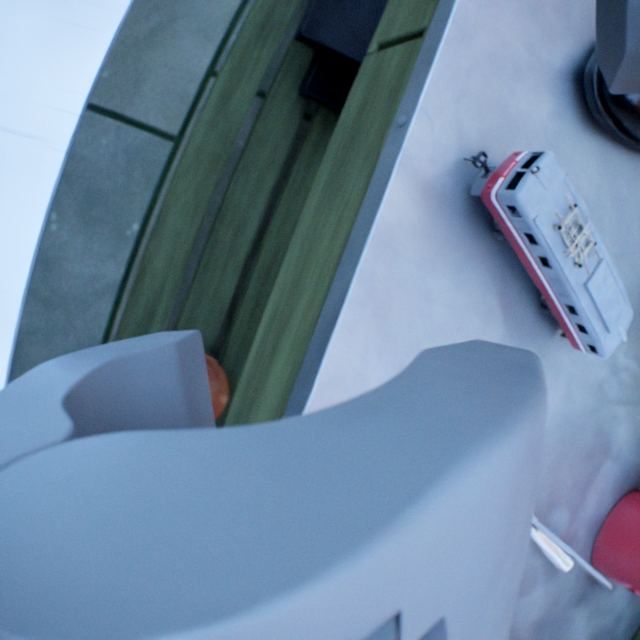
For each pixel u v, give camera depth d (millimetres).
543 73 294
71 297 998
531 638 414
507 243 293
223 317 934
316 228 379
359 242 270
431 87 263
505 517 78
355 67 872
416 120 263
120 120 974
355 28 870
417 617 63
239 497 63
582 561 331
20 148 208
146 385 123
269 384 370
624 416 395
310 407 268
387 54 371
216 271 913
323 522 58
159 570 51
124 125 976
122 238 1021
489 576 78
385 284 273
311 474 67
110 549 54
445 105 269
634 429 407
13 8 189
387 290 274
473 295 299
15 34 193
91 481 66
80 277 999
